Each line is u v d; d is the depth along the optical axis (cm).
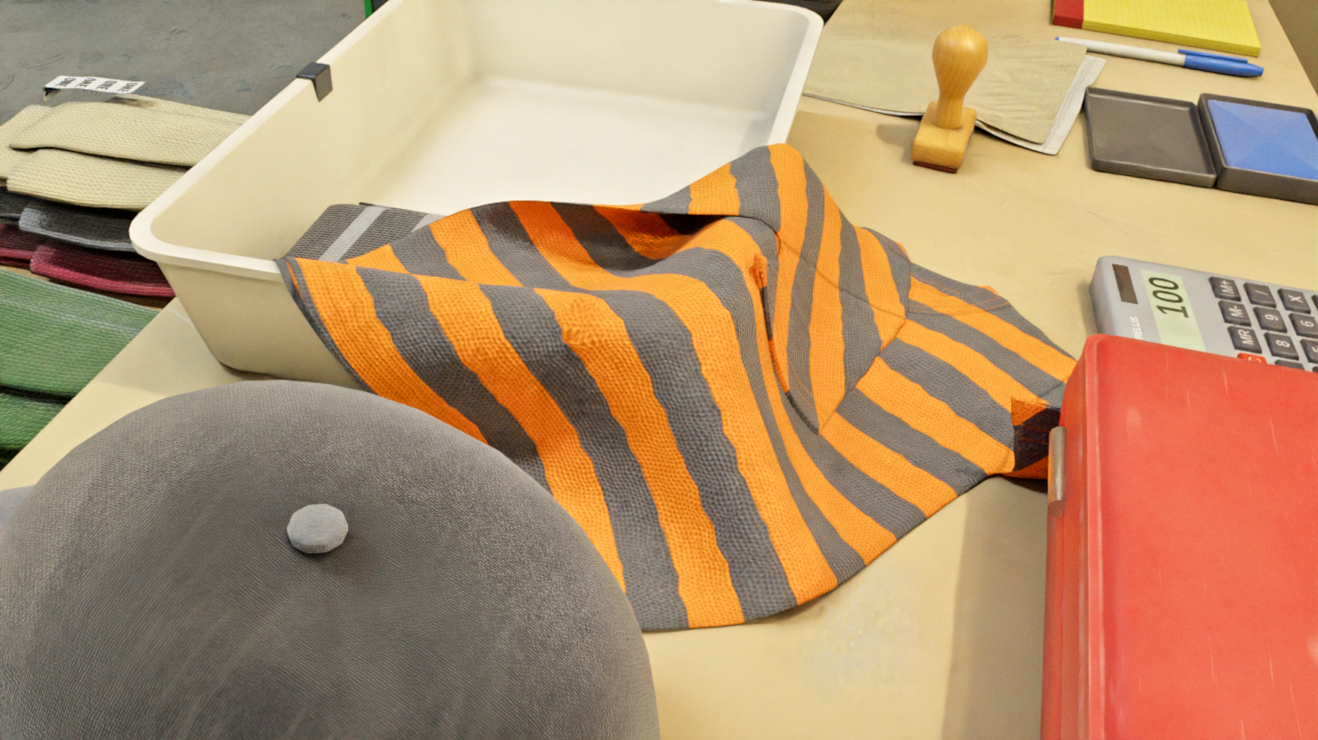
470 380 44.7
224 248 53.2
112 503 27.5
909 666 40.6
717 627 41.7
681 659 40.5
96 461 28.8
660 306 43.9
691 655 40.6
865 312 54.8
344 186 63.1
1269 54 87.5
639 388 43.5
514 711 27.3
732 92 73.0
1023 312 58.3
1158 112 77.3
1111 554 33.9
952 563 44.6
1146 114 76.9
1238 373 40.8
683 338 43.1
